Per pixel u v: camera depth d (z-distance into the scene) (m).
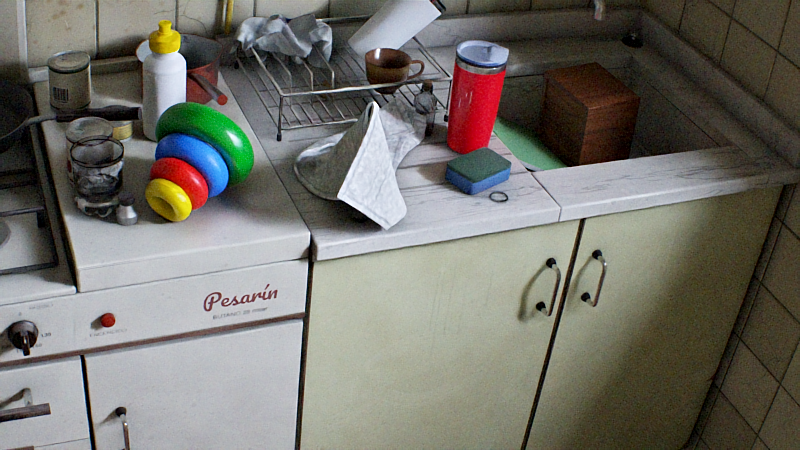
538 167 1.976
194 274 1.542
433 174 1.776
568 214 1.752
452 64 2.118
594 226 1.831
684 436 2.364
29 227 1.573
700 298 2.078
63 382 1.554
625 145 2.079
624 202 1.789
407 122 1.839
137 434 1.674
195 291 1.560
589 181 1.813
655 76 2.196
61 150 1.691
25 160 1.719
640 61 2.240
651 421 2.266
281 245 1.574
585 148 2.033
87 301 1.493
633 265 1.934
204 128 1.528
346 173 1.533
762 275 2.102
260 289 1.606
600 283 1.868
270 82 1.977
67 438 1.621
